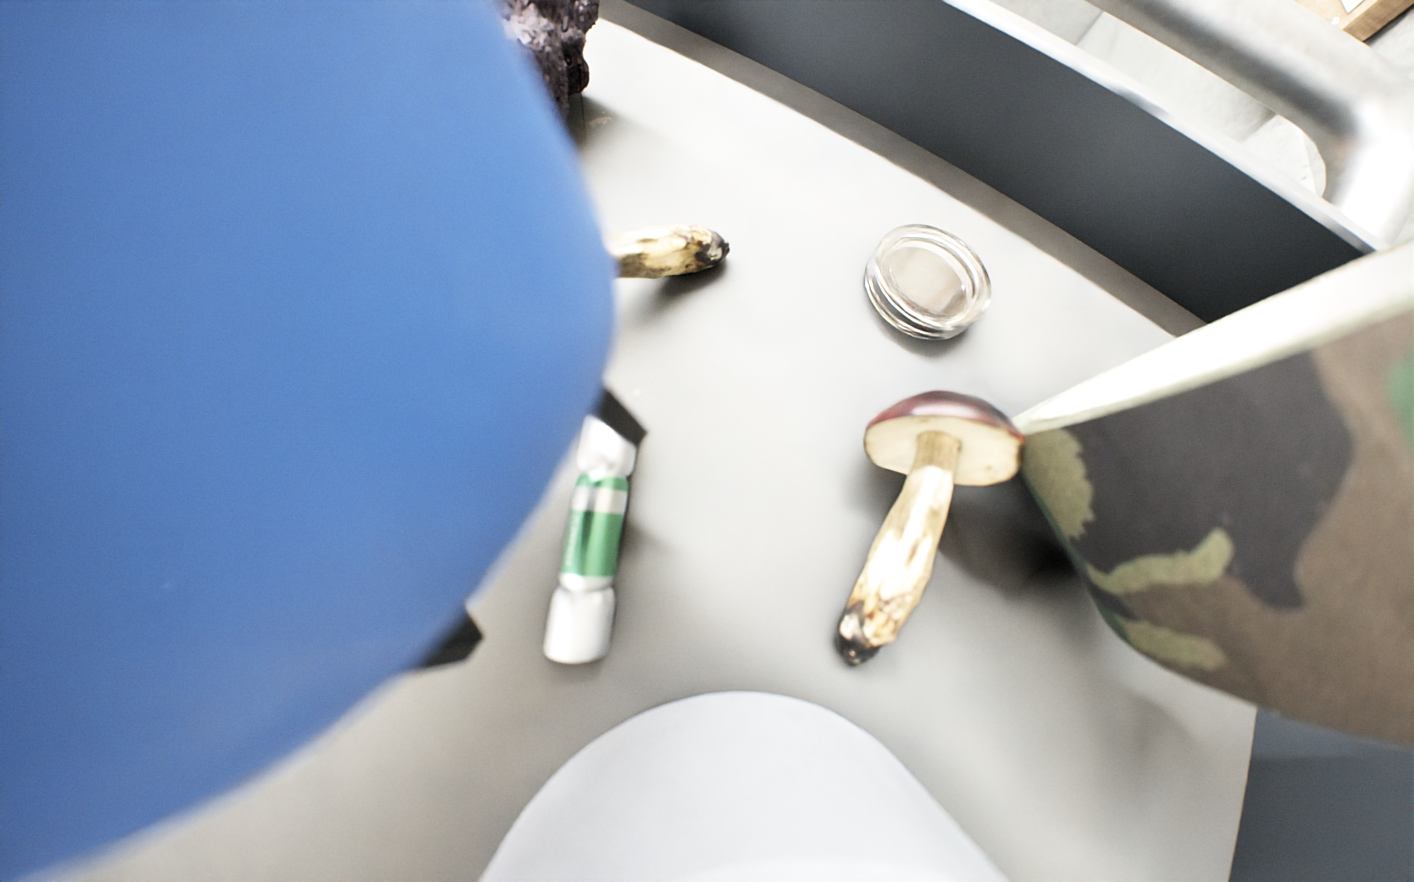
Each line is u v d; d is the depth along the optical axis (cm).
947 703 8.2
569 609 6.9
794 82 14.6
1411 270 5.7
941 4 10.4
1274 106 11.8
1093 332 12.1
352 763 6.7
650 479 9.1
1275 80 11.2
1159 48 43.6
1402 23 16.6
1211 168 9.8
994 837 7.4
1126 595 6.0
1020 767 7.9
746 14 13.5
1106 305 12.6
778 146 13.2
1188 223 11.1
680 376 10.0
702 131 13.1
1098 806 7.7
